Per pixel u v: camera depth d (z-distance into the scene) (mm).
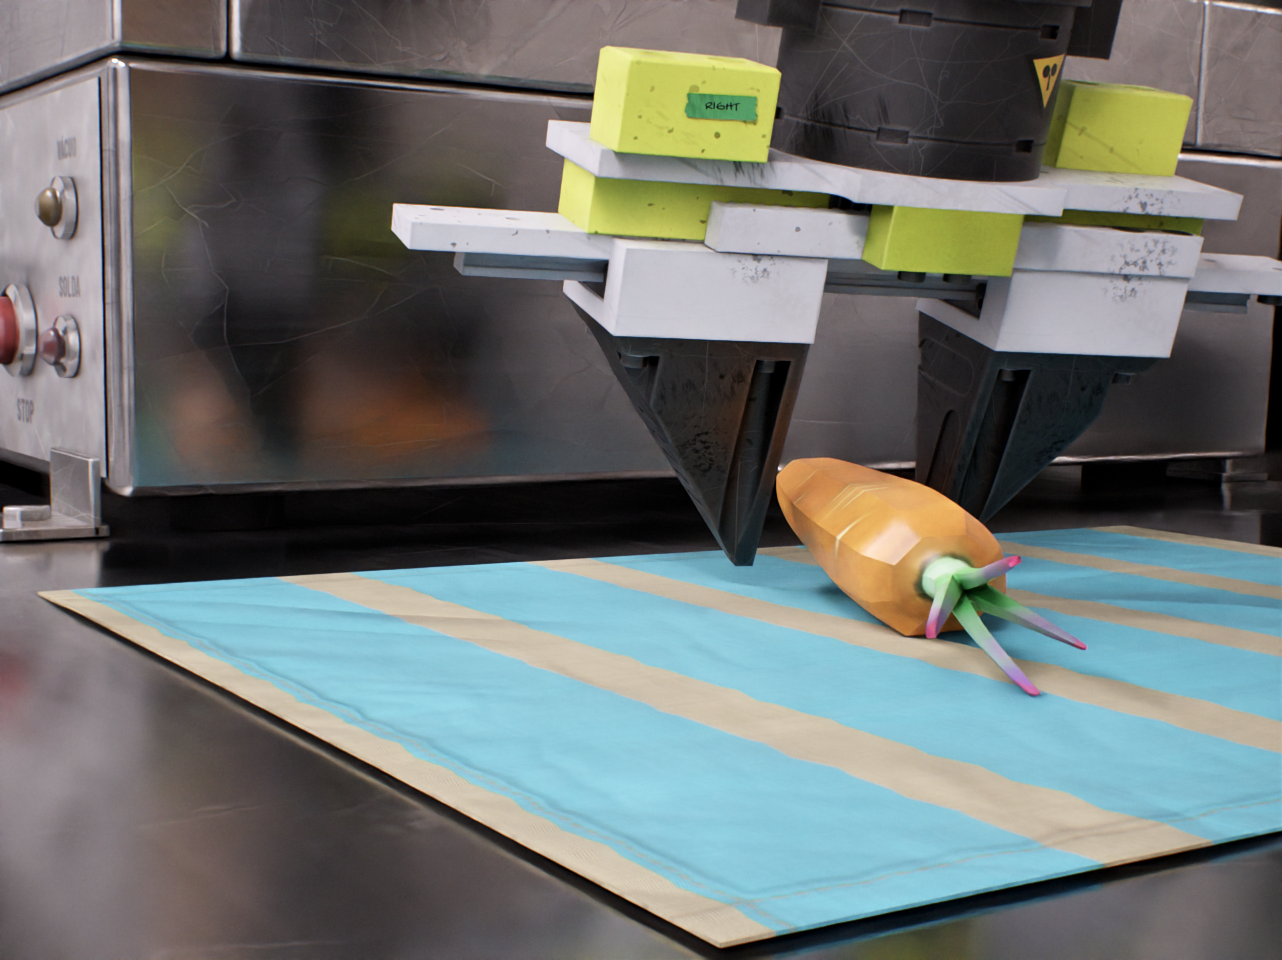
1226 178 663
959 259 364
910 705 285
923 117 354
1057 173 390
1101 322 393
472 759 245
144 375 466
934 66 350
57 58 491
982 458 411
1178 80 644
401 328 502
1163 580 434
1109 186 379
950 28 347
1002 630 356
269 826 217
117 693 289
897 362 595
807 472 423
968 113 354
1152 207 384
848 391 586
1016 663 321
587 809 222
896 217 356
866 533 344
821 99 360
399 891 193
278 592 386
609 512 569
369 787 235
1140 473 690
